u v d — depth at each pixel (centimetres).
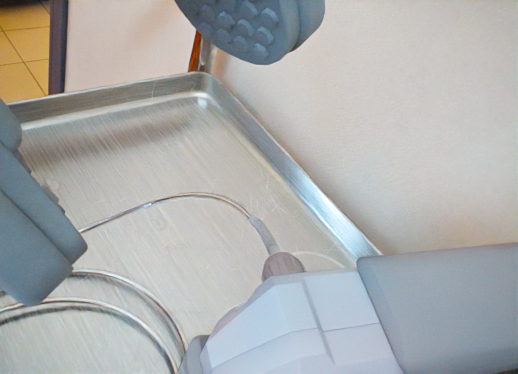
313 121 53.2
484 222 41.6
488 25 37.8
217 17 9.8
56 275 7.3
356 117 48.9
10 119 6.0
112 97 52.9
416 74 43.1
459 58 40.0
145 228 44.4
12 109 47.5
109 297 39.3
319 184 54.7
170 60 70.9
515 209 39.4
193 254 43.8
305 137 54.6
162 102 56.4
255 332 9.4
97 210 44.5
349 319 9.8
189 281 41.9
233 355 9.4
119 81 83.7
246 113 54.4
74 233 7.2
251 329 9.5
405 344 9.5
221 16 9.5
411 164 45.5
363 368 9.4
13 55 199.9
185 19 66.0
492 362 10.3
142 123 53.4
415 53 42.7
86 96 51.1
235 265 44.0
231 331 9.6
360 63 47.1
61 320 37.2
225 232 46.2
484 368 10.3
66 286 39.1
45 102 49.0
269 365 9.1
